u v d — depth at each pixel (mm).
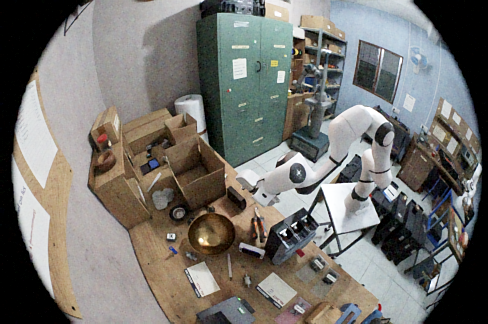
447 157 1229
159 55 1249
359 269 1212
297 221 545
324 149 2435
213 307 411
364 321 231
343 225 833
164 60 1323
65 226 201
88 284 172
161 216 817
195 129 1172
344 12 1779
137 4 659
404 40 1140
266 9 1144
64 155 309
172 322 404
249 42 1312
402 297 722
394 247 1166
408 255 972
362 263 1256
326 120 3543
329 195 1003
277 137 2545
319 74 1796
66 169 300
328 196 998
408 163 1865
